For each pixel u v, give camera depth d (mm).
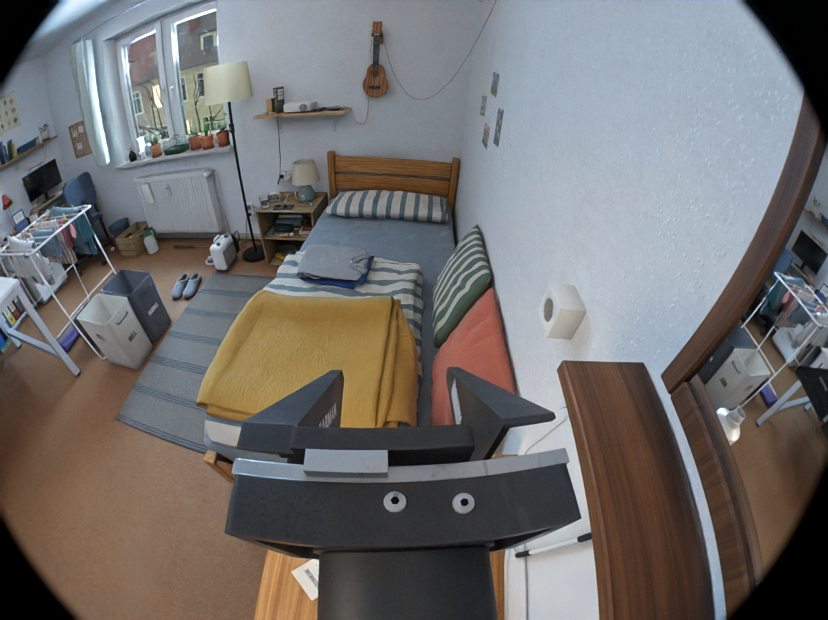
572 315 446
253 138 2103
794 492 67
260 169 2277
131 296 1463
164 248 2596
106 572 648
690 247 227
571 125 481
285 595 332
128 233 2515
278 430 87
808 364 84
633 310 322
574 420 249
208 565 852
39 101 1410
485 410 109
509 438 711
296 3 1428
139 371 1534
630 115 304
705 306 205
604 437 226
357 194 2110
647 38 226
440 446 81
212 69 1412
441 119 1965
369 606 54
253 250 2523
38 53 1023
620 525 165
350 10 1479
